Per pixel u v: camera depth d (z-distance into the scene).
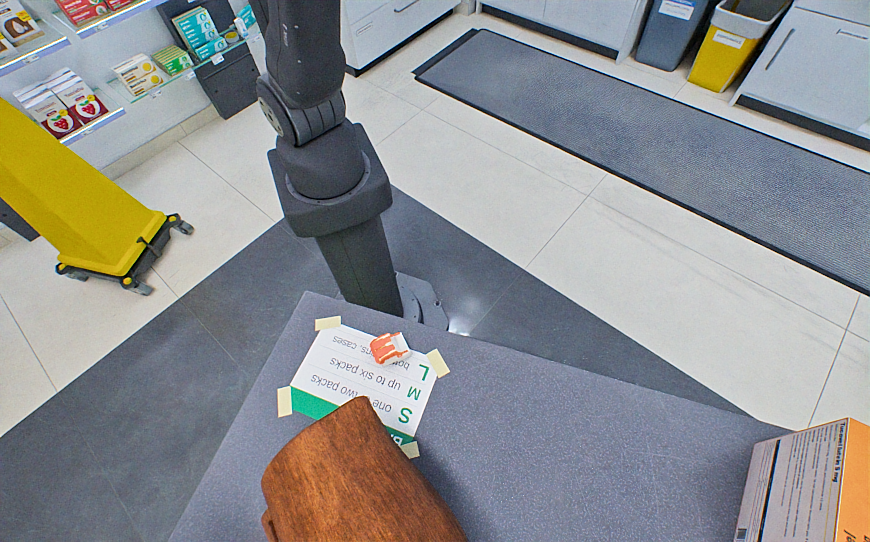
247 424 0.437
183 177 2.090
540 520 0.375
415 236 1.795
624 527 0.368
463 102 2.272
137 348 1.587
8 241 1.909
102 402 1.479
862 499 0.274
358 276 1.070
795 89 1.874
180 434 1.402
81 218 1.477
